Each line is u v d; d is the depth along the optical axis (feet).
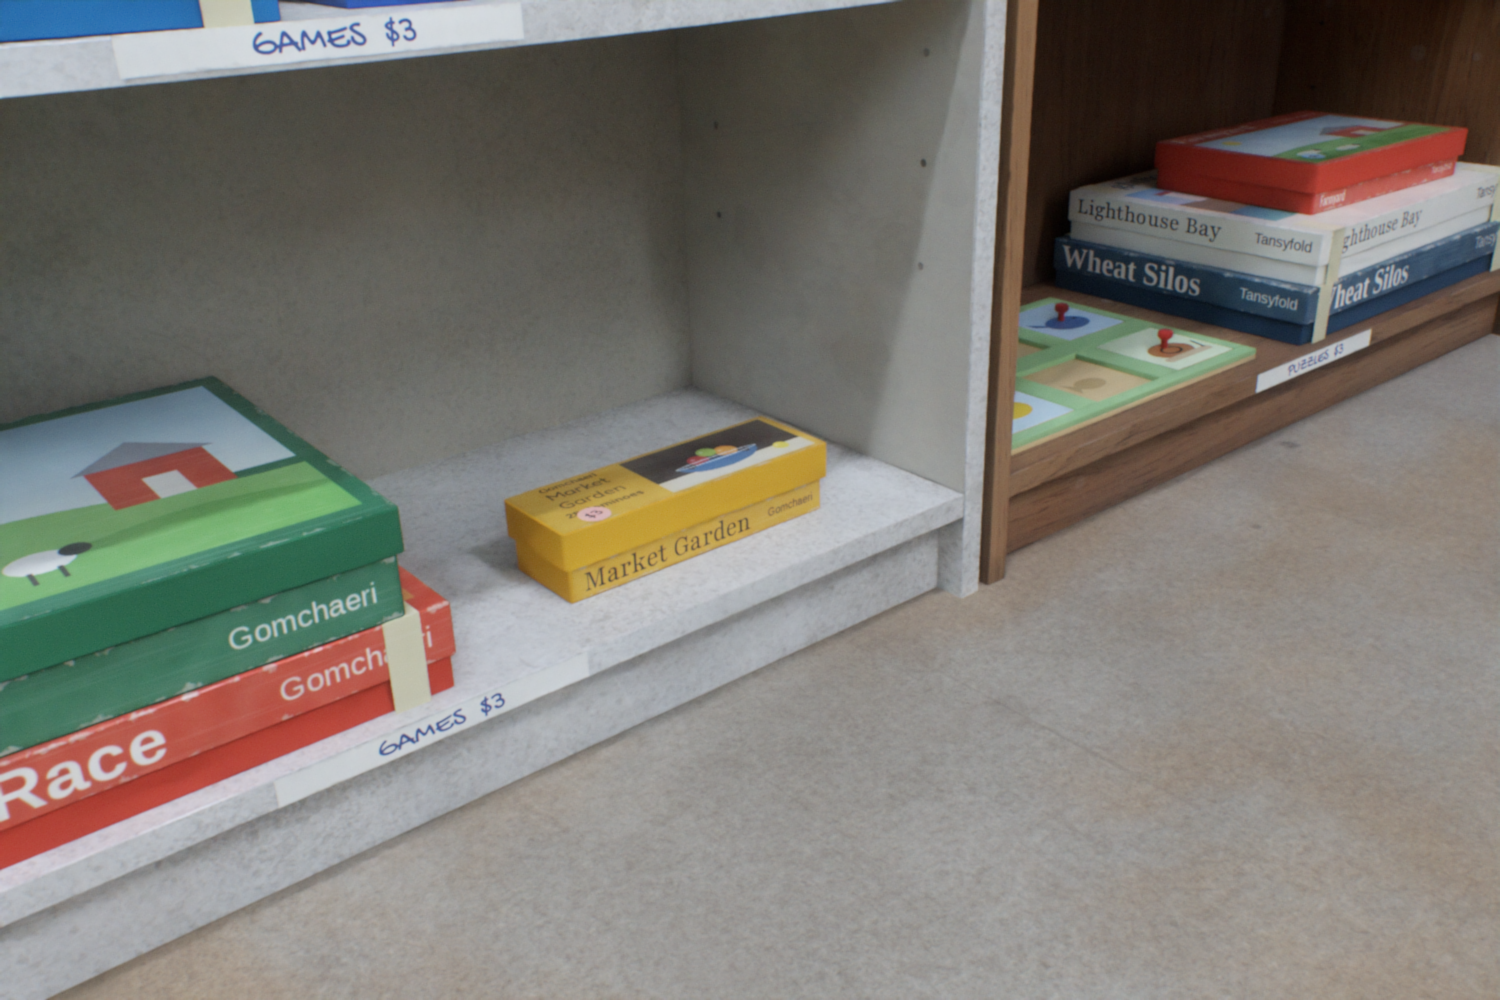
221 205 2.704
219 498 2.143
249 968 2.066
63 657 1.850
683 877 2.220
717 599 2.556
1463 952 2.033
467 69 2.944
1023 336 3.808
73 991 2.037
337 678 2.129
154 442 2.366
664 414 3.417
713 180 3.299
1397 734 2.532
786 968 2.032
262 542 1.996
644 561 2.614
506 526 2.850
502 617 2.499
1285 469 3.630
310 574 2.037
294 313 2.864
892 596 2.997
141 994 2.026
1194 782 2.414
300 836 2.213
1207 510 3.415
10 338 2.539
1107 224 4.137
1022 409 3.299
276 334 2.853
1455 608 2.945
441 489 3.032
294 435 2.379
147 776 1.988
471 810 2.395
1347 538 3.256
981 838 2.289
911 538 2.868
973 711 2.632
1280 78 4.897
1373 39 4.614
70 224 2.545
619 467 2.733
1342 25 4.679
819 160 2.990
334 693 2.134
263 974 2.054
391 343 3.024
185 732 1.996
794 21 2.929
